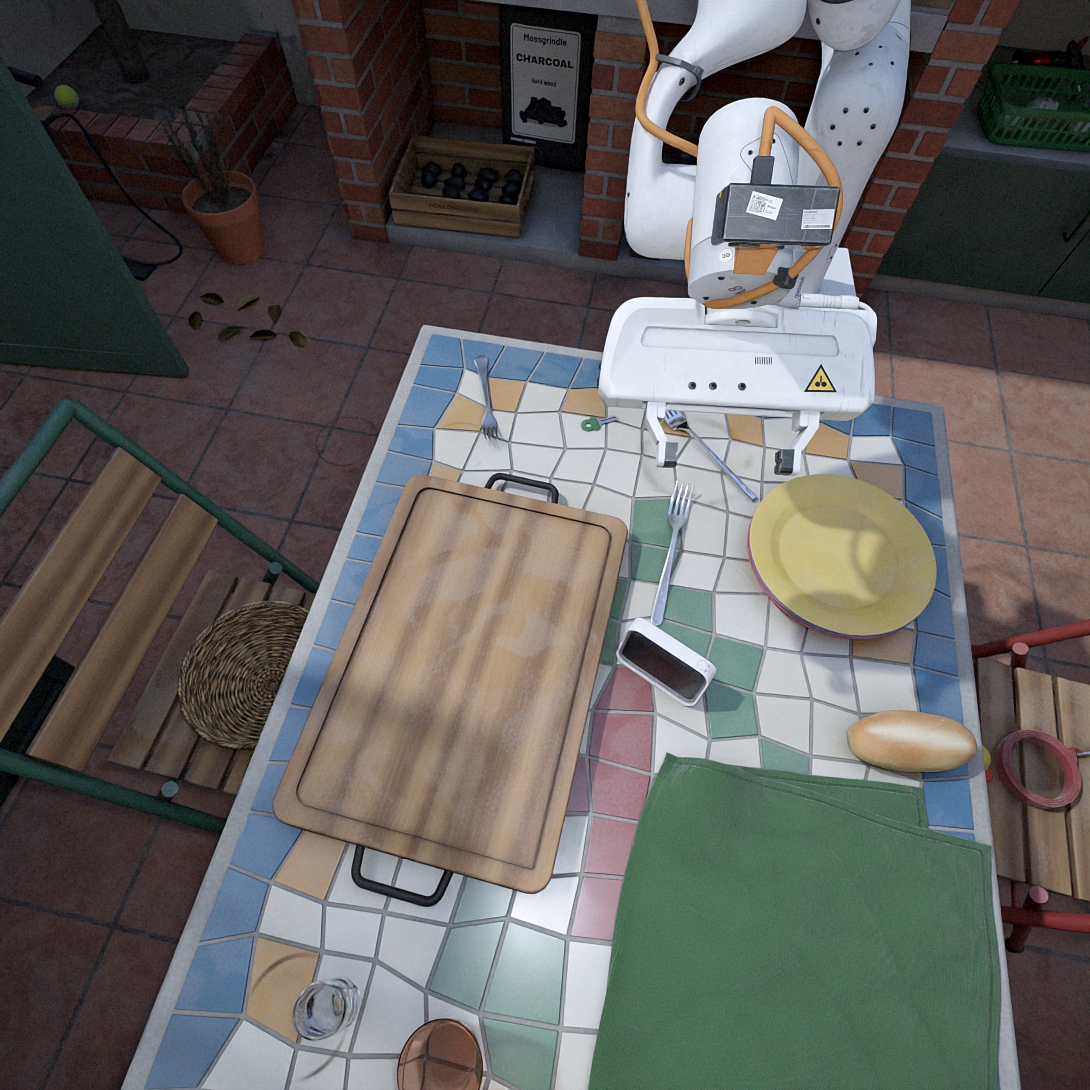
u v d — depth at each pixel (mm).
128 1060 1186
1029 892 905
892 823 690
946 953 637
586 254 2113
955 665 777
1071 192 1788
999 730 1034
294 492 1757
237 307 2072
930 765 689
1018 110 1693
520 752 696
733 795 684
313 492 1758
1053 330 2079
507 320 2067
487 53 2238
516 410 950
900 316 2099
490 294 2120
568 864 672
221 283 2127
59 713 833
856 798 704
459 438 923
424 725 708
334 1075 589
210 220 1992
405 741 699
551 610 772
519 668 739
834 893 660
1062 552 1703
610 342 509
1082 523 1746
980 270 2019
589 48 1997
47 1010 1219
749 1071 592
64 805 1385
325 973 625
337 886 660
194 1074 588
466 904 654
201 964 627
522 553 807
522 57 2056
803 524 846
